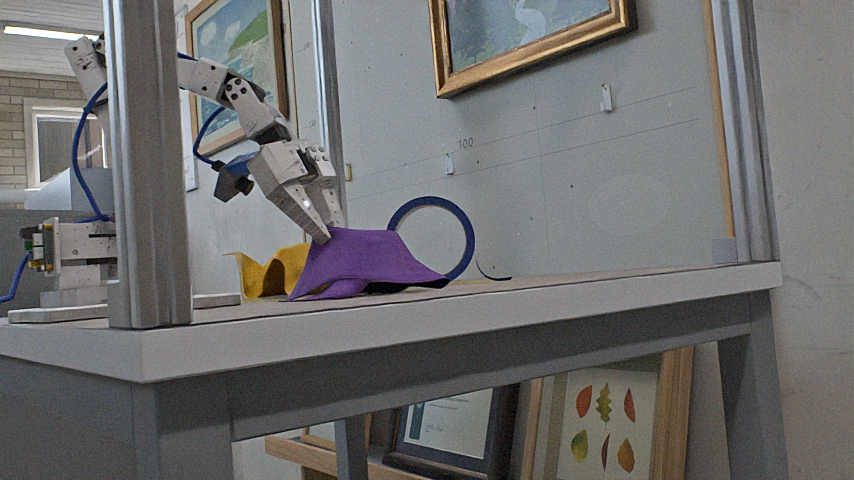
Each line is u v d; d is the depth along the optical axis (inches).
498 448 51.69
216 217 101.45
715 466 42.45
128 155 16.00
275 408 17.81
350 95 71.72
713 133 41.98
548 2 50.64
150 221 16.11
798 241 39.62
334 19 73.65
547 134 51.85
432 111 61.85
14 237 91.19
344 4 72.12
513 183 54.61
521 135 53.83
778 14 40.13
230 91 28.01
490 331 22.03
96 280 28.11
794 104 39.59
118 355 16.85
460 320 20.87
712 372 42.44
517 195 54.32
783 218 40.22
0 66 250.93
